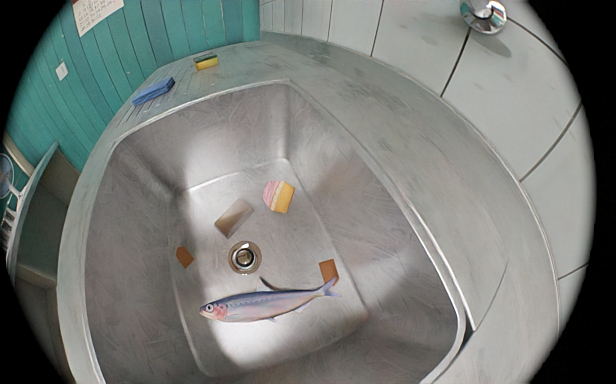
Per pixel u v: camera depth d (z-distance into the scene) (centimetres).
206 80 28.1
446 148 16.5
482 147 11.3
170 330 16.3
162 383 7.3
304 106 23.0
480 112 10.2
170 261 26.5
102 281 9.0
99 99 40.6
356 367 11.1
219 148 31.7
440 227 11.5
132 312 11.3
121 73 41.0
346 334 21.4
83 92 29.5
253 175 39.0
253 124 30.9
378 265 18.1
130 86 50.0
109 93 43.3
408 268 13.0
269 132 34.2
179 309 21.7
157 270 21.4
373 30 17.9
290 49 44.4
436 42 10.7
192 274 26.0
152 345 10.9
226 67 33.1
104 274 9.7
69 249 7.1
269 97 27.4
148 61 46.7
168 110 21.3
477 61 7.4
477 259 9.5
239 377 15.3
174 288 23.7
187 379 11.5
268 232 31.7
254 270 27.4
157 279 20.3
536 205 5.3
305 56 38.9
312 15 27.5
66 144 36.1
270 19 47.1
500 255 9.2
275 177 38.9
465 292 8.0
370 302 22.4
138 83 52.0
